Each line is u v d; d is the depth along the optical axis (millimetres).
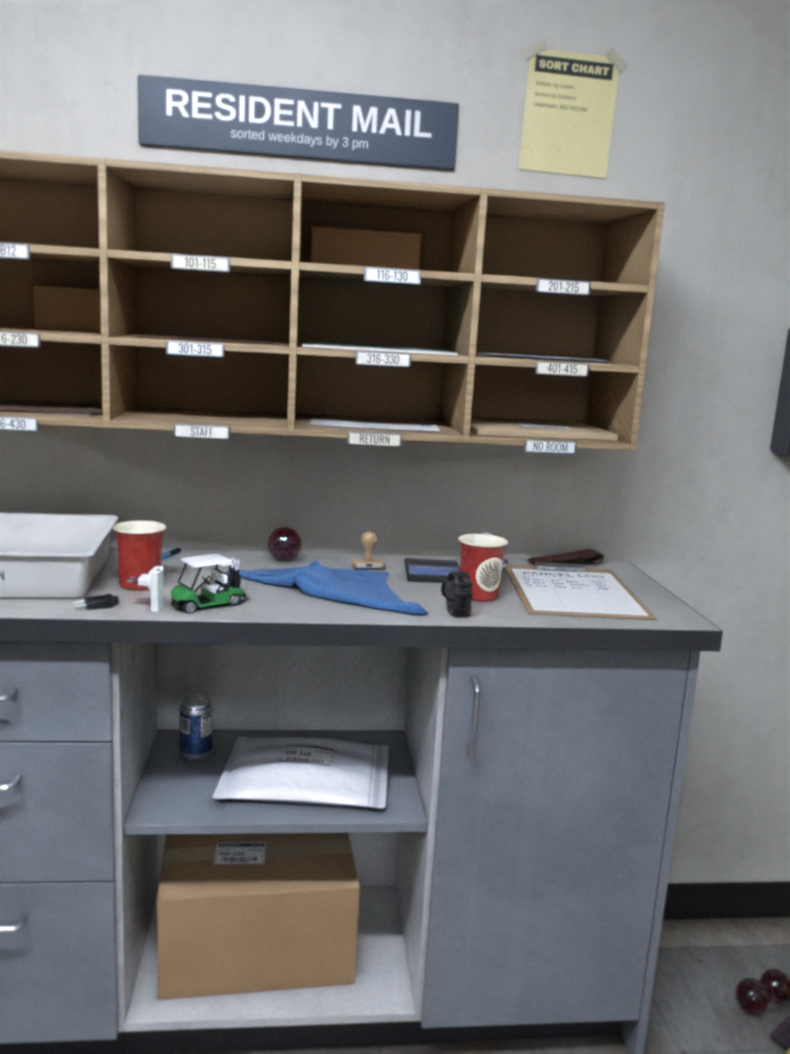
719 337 1853
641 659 1536
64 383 1723
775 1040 1819
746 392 1888
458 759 1543
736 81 1737
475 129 1705
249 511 1831
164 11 1601
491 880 1607
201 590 1494
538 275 1774
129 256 1440
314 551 1866
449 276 1503
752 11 1710
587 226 1762
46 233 1657
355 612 1489
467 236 1584
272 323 1740
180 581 1603
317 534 1858
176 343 1476
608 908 1649
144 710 1728
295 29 1631
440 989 1650
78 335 1460
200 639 1410
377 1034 1741
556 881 1622
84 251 1431
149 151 1652
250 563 1747
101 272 1440
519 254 1760
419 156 1694
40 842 1493
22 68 1597
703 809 2119
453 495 1870
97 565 1574
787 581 2002
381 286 1746
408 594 1606
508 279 1514
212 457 1797
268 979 1705
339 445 1819
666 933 2127
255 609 1474
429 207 1667
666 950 2068
